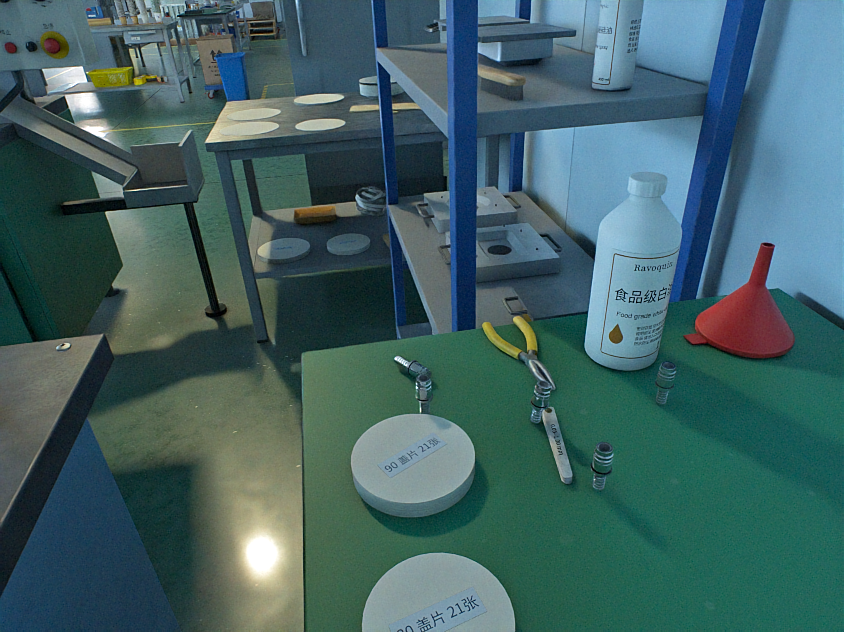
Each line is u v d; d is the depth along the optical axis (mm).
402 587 451
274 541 1477
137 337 2351
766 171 899
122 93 7467
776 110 864
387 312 2436
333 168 2900
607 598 456
